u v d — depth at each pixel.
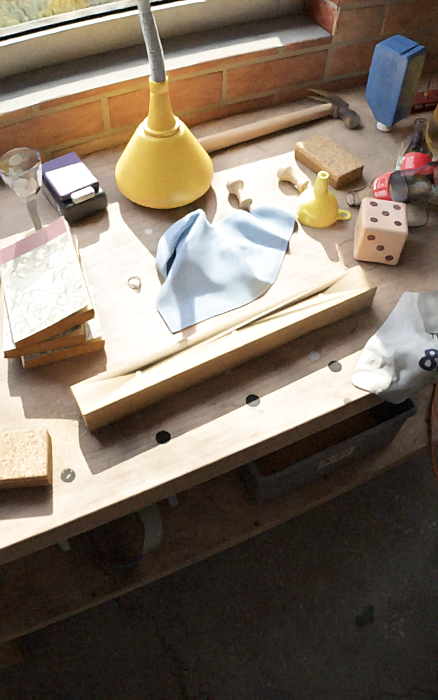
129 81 0.927
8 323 0.738
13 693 1.256
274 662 1.314
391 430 1.286
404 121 1.071
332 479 1.329
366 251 0.836
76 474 0.662
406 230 0.799
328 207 0.876
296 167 0.980
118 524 1.262
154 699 1.262
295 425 0.702
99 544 1.236
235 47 0.990
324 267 0.848
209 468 0.681
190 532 1.255
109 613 1.376
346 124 1.043
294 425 0.702
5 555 0.626
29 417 0.703
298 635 1.351
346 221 0.905
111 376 0.686
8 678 1.276
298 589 1.416
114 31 0.953
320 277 0.837
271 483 1.189
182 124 0.859
